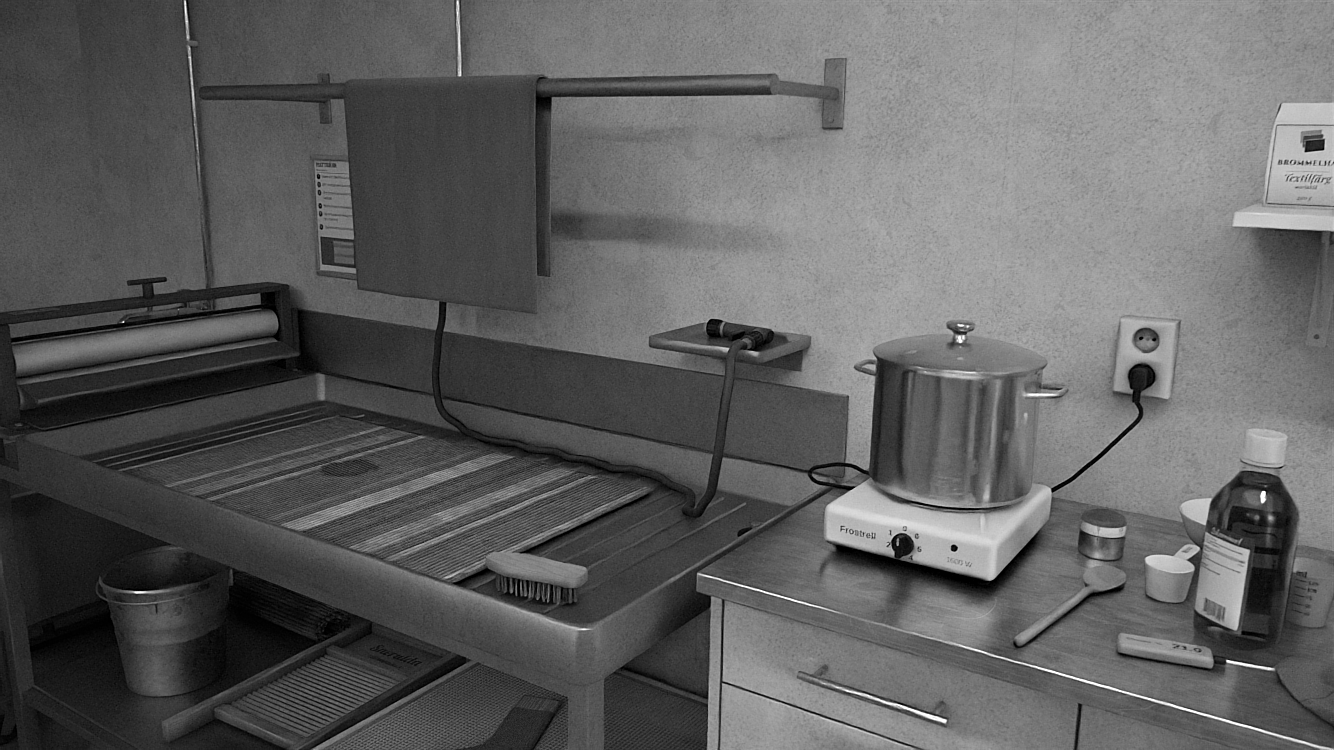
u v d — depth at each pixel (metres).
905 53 1.774
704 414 2.114
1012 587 1.397
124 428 2.329
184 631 2.330
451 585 1.470
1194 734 1.101
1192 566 1.365
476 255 1.960
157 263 3.134
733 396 2.068
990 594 1.374
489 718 2.292
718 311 2.069
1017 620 1.300
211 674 2.412
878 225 1.854
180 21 2.867
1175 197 1.584
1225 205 1.549
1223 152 1.538
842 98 1.841
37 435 2.176
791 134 1.916
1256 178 1.521
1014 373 1.409
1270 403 1.561
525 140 1.848
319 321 2.738
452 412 2.501
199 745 2.172
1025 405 1.440
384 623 1.602
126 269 3.235
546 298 2.311
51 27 3.086
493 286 1.952
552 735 2.231
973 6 1.699
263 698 2.324
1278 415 1.558
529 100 1.828
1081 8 1.610
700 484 2.132
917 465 1.458
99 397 2.401
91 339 2.329
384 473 2.149
